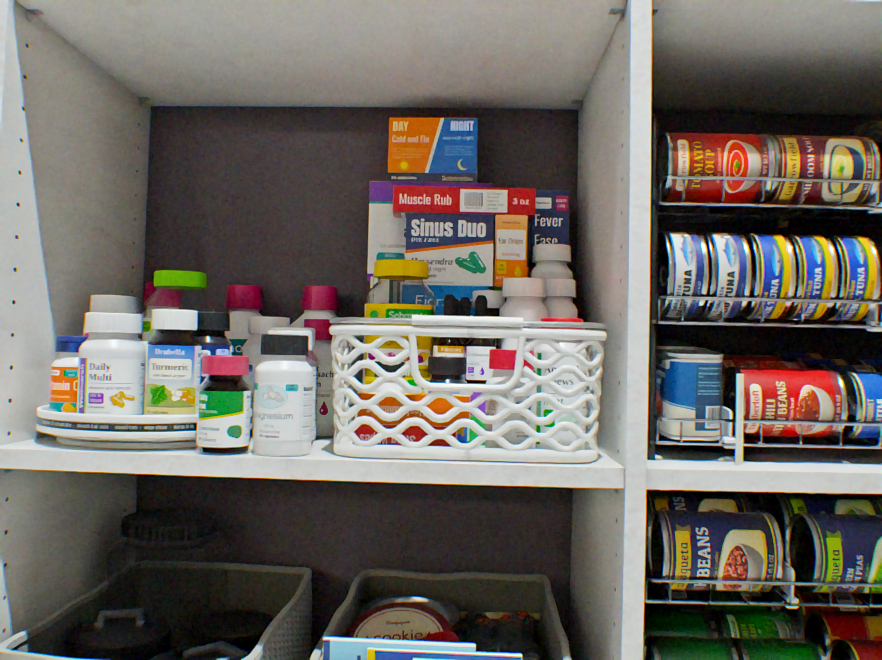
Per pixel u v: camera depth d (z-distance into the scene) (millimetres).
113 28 838
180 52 906
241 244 1102
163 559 1091
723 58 886
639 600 715
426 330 739
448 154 1008
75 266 910
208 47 890
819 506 843
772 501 880
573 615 1028
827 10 753
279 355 750
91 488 960
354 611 993
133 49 898
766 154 774
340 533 1082
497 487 1076
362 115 1102
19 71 783
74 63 893
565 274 935
